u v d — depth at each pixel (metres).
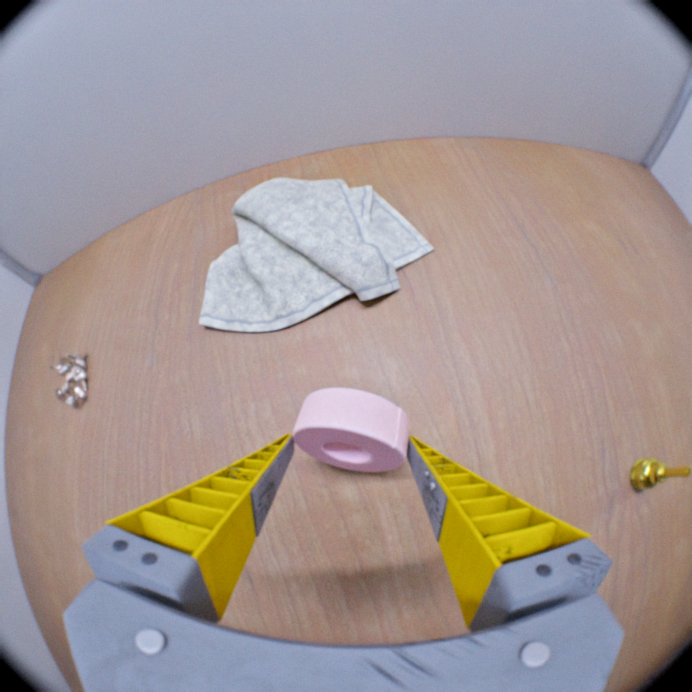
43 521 0.215
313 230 0.258
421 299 0.266
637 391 0.195
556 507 0.177
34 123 0.146
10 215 0.246
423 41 0.213
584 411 0.202
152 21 0.121
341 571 0.187
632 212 0.279
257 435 0.238
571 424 0.201
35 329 0.359
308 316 0.268
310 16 0.176
